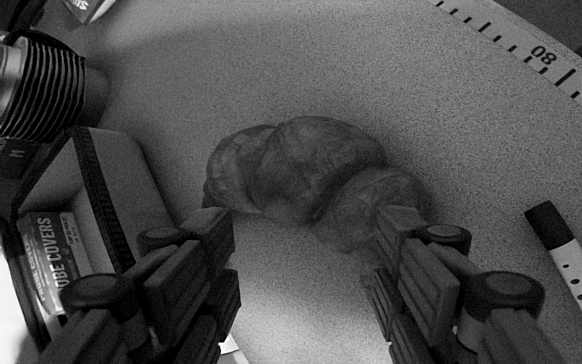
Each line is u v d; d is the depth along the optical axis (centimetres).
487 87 15.7
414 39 17.7
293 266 20.1
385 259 10.9
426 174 17.0
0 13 44.0
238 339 21.6
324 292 19.1
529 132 14.7
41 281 24.6
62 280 25.1
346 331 18.2
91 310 5.4
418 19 17.6
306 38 21.0
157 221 22.3
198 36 25.8
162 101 27.0
